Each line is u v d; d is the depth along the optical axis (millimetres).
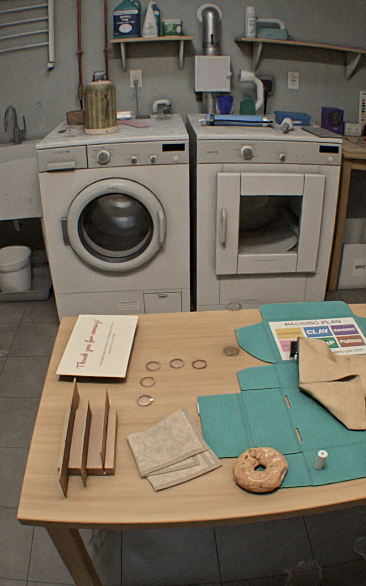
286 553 1294
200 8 2343
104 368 923
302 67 2565
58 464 705
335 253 2616
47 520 630
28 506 648
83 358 950
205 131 2057
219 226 2167
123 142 1986
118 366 929
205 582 1213
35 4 2241
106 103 2000
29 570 1217
